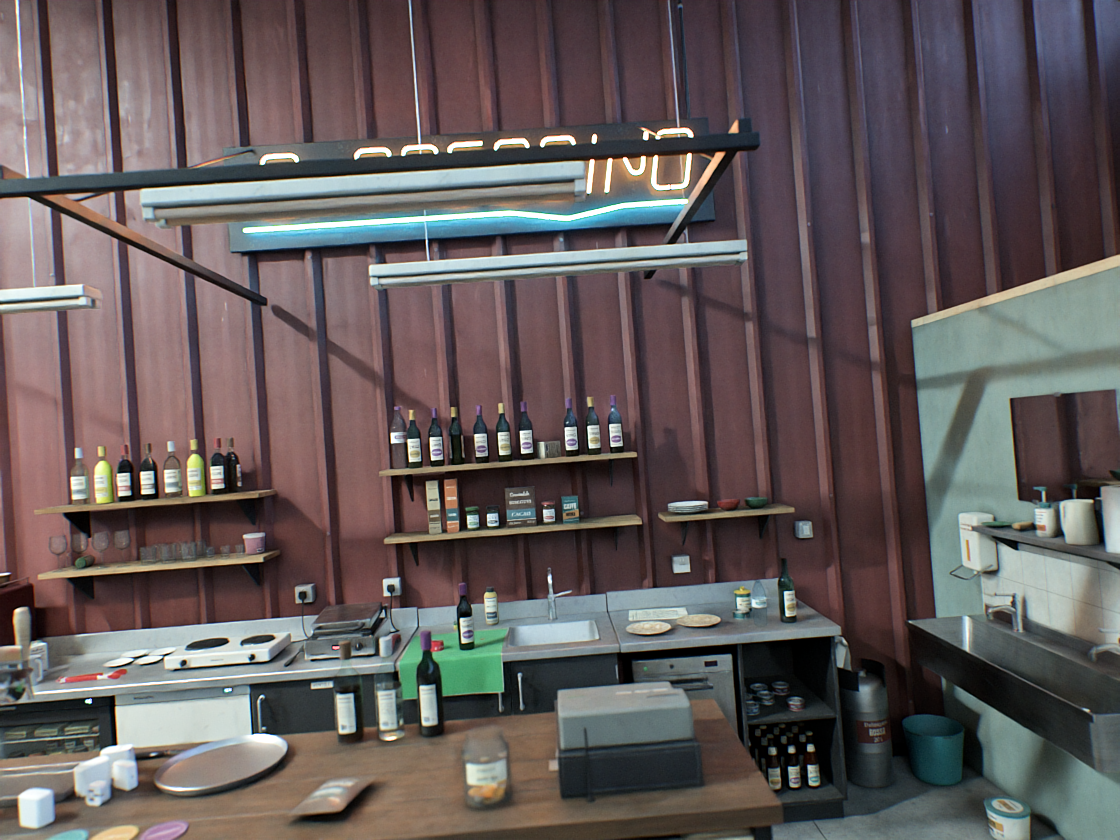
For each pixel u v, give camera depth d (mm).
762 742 3549
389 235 3917
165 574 3917
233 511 3934
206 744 2167
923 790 3577
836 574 3965
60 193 2032
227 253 3964
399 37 4012
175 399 3940
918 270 4054
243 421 3946
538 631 3738
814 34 4068
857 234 4050
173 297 3951
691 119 3971
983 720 3635
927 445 3968
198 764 2069
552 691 3294
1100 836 2895
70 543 3870
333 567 3903
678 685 3343
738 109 4009
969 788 3565
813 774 3426
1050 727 2539
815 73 4064
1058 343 2920
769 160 4047
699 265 2998
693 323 3977
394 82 4006
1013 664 3156
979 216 4069
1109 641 2756
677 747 1736
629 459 3992
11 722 3268
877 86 4070
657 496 3991
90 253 3946
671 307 4016
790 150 4051
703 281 4023
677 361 4010
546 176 2000
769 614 3605
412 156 2033
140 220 3955
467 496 3966
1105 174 4062
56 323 3894
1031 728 2650
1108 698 2631
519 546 3927
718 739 1986
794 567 4000
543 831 1615
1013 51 4094
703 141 2053
